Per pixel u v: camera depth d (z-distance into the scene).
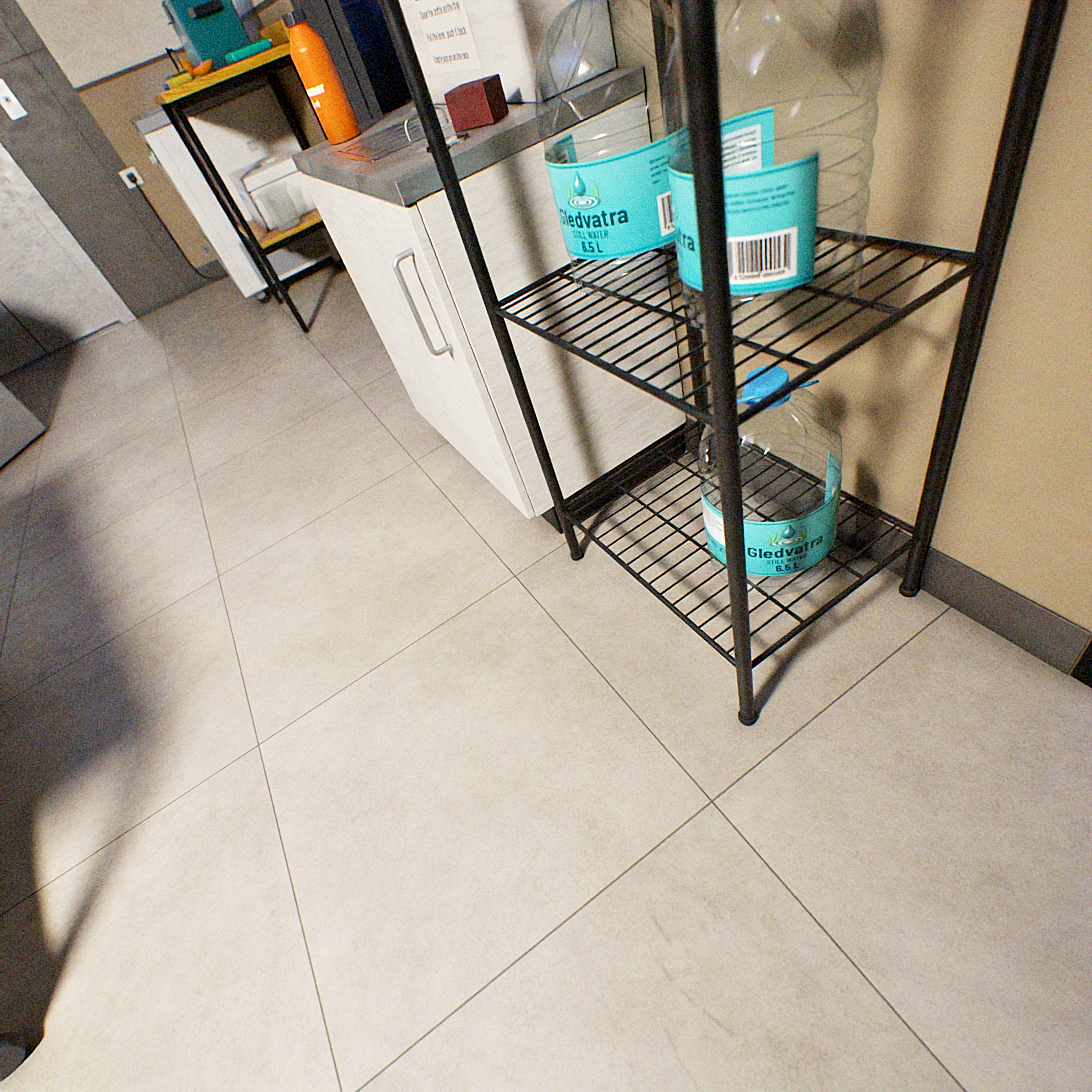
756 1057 0.676
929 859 0.757
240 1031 0.835
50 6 2.890
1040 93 0.543
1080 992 0.643
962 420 0.784
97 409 2.742
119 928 0.987
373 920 0.887
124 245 3.477
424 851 0.937
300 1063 0.790
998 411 0.737
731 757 0.908
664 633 1.091
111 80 3.117
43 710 1.412
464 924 0.850
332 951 0.873
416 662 1.202
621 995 0.747
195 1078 0.811
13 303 3.454
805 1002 0.696
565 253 0.995
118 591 1.670
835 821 0.813
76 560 1.851
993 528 0.834
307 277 3.274
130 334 3.466
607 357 1.147
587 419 1.200
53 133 3.108
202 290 3.707
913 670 0.924
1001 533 0.827
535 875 0.869
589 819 0.902
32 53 2.936
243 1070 0.802
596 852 0.868
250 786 1.108
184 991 0.891
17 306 3.469
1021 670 0.881
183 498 1.936
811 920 0.747
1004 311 0.669
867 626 0.993
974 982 0.670
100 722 1.332
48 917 1.037
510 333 1.018
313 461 1.870
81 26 2.972
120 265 3.513
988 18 0.545
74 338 3.675
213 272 3.756
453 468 1.635
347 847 0.976
